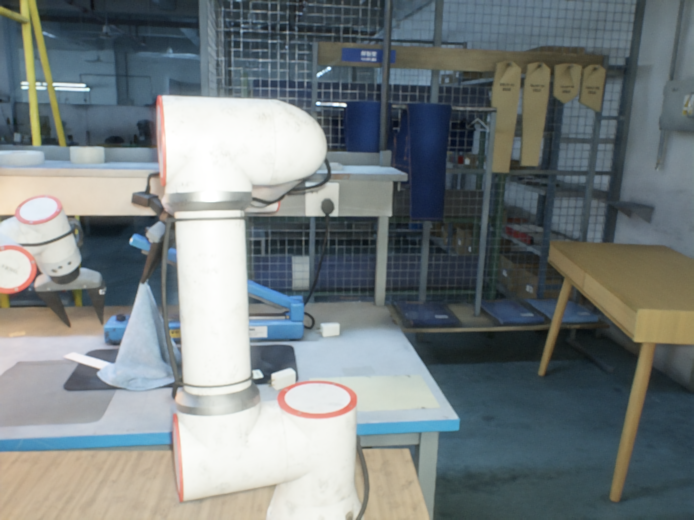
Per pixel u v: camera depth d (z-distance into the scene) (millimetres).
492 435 2775
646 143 3664
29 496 979
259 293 1639
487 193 3377
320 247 6535
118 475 1042
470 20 6697
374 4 11105
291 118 806
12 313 1813
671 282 2501
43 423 1193
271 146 789
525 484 2411
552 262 3254
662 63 3515
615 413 3019
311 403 865
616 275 2588
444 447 2662
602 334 4130
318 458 841
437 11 3411
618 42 3617
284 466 825
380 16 11169
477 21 6483
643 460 2607
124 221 7683
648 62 3641
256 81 3673
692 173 3276
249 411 813
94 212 1595
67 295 2788
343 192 1676
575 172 3760
